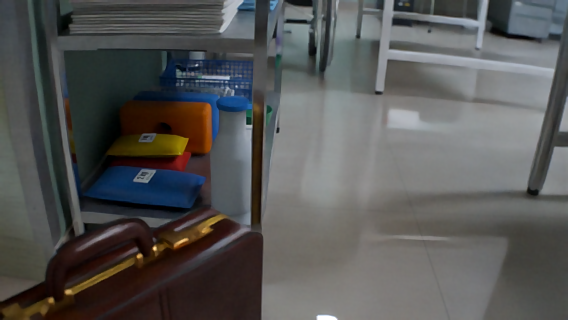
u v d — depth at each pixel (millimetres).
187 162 1217
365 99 2281
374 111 2139
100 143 1238
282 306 1025
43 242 981
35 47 855
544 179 1483
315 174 1577
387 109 2173
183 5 845
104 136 1263
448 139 1899
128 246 634
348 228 1306
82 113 1109
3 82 822
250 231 684
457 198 1475
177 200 1029
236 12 1096
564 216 1396
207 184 1155
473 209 1418
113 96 1308
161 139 1189
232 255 652
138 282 571
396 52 2255
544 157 1459
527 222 1360
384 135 1898
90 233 521
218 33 862
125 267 594
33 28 838
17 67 809
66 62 997
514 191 1531
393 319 998
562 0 4193
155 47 853
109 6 851
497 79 2806
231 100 975
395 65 2903
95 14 863
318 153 1720
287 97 2248
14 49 794
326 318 997
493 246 1247
